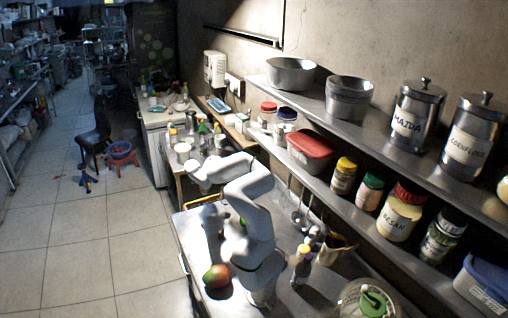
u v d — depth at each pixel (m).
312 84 1.044
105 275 1.409
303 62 1.076
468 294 0.317
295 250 0.983
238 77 1.737
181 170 1.644
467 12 0.466
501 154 0.405
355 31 0.834
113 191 2.344
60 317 1.000
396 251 0.511
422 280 0.408
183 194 1.889
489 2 0.407
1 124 2.610
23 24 4.090
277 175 1.449
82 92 5.178
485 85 0.446
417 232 0.557
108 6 11.258
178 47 3.424
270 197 1.346
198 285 0.808
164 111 2.435
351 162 0.746
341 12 0.880
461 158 0.386
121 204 2.179
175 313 1.214
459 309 0.305
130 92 4.741
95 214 1.994
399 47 0.680
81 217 1.922
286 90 0.949
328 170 0.903
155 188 2.469
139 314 1.167
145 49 3.087
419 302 0.570
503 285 0.260
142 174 2.677
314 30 1.032
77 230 1.766
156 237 1.849
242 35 1.582
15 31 3.687
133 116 4.147
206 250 0.986
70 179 2.413
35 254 1.408
